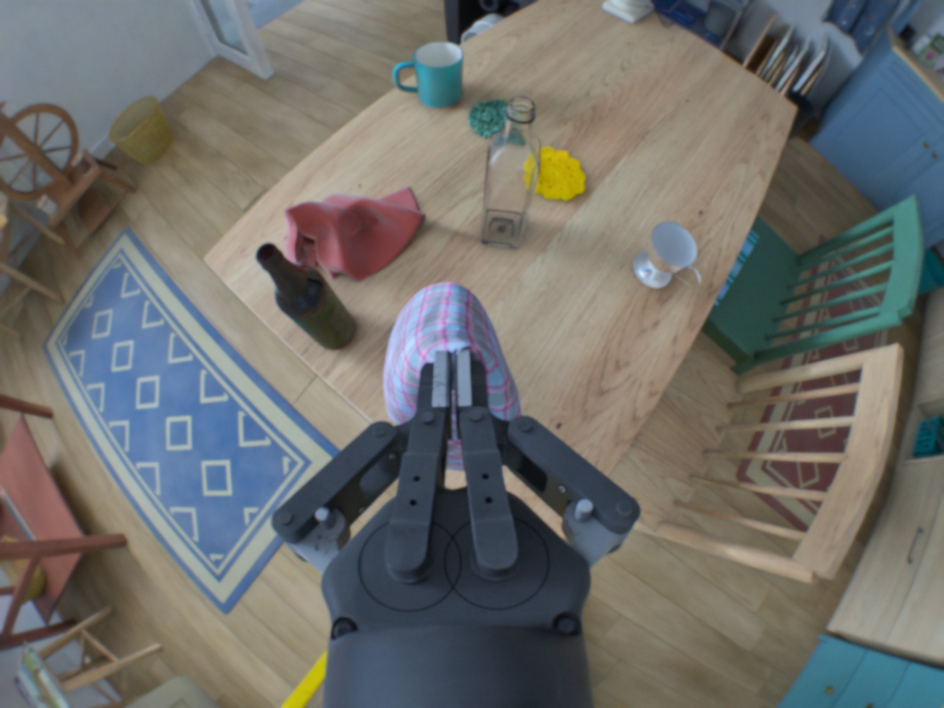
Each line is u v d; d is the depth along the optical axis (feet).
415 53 1.908
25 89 2.934
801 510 3.875
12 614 1.932
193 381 4.111
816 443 4.099
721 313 2.903
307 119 5.168
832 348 4.450
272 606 3.528
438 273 1.888
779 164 5.317
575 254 1.936
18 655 2.003
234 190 4.822
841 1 3.540
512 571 0.372
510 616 0.340
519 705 0.222
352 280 1.869
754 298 2.953
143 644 3.218
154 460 3.845
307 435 4.013
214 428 3.985
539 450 0.483
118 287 4.399
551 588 0.359
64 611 3.159
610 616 3.610
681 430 2.657
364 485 0.521
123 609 3.317
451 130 2.129
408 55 5.586
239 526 3.722
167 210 4.745
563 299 1.872
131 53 4.249
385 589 0.361
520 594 0.356
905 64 2.898
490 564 0.355
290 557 3.688
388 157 2.067
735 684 3.310
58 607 3.159
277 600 3.551
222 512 3.749
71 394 3.978
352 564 0.380
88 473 3.744
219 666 3.263
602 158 2.111
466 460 0.456
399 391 0.869
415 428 0.513
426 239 1.934
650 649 3.495
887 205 4.898
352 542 0.402
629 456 2.605
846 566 3.668
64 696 1.620
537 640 0.268
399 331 0.926
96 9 3.113
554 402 1.746
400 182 2.022
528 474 0.531
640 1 2.412
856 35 3.827
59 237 4.467
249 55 4.986
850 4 3.385
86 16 3.052
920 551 2.640
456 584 0.366
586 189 2.045
